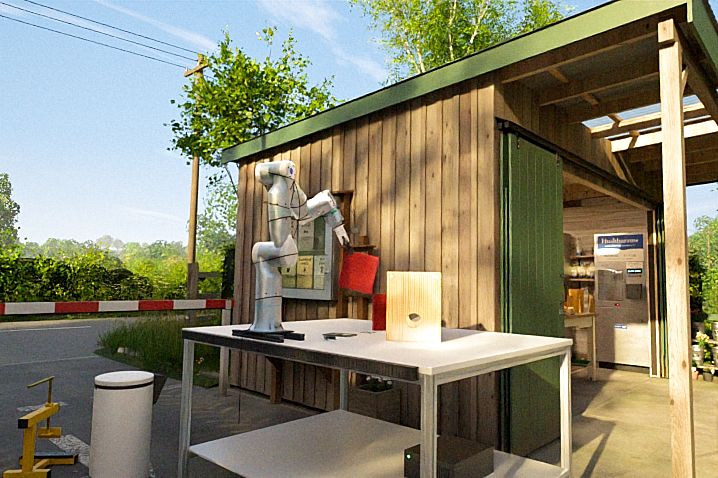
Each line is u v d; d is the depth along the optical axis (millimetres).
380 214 4101
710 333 11024
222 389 4984
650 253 6599
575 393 5409
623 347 6861
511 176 3409
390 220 4019
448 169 3701
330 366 2029
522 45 3247
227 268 6648
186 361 2766
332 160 4546
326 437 3004
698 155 5908
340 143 4474
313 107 8222
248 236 5336
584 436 3889
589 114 4357
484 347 2253
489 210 3451
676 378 2649
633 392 5520
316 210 2725
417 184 3883
